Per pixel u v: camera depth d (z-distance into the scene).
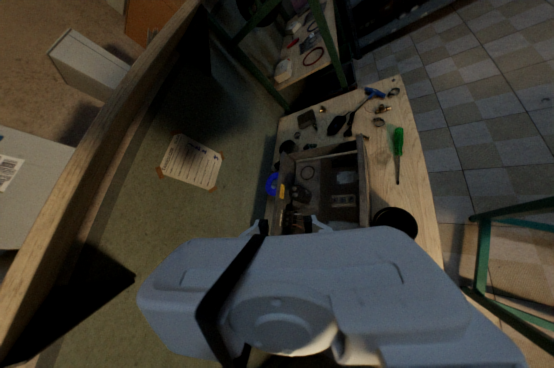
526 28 0.654
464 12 0.879
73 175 0.144
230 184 0.584
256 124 0.736
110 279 0.286
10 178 0.121
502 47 0.701
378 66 1.210
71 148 0.157
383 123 0.485
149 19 0.284
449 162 0.730
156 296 0.070
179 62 0.450
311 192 0.502
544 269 0.442
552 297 0.413
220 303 0.062
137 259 0.329
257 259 0.102
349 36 1.514
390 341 0.052
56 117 0.245
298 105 1.151
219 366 0.449
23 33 0.213
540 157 0.524
